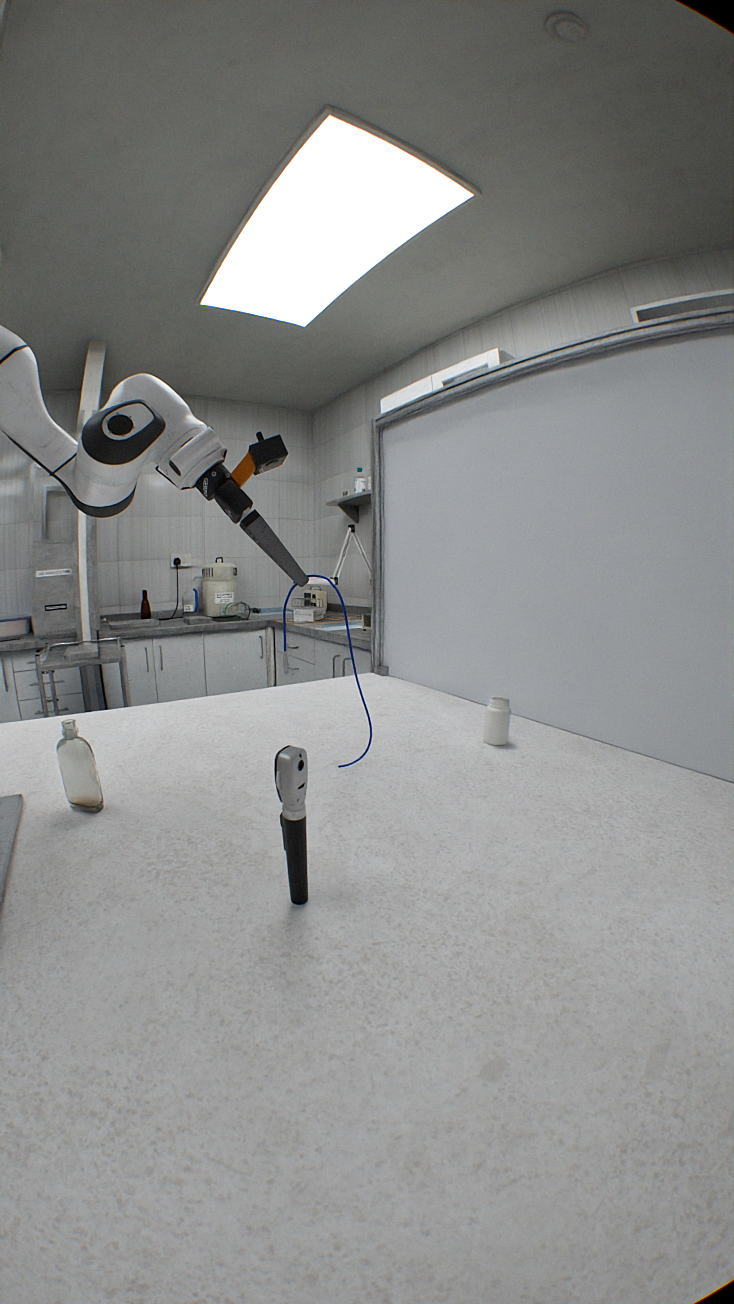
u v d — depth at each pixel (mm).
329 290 1396
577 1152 91
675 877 318
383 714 928
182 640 2280
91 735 767
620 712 673
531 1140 111
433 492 1041
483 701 981
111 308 1336
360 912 348
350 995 252
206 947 295
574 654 755
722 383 386
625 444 584
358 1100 161
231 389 2500
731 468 422
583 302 1118
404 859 428
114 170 545
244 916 339
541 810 503
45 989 211
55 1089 129
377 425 1158
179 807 529
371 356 2090
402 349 1984
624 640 656
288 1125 142
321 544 3141
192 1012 226
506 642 905
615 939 264
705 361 397
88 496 476
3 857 345
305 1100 161
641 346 490
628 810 468
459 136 502
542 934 293
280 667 2502
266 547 550
